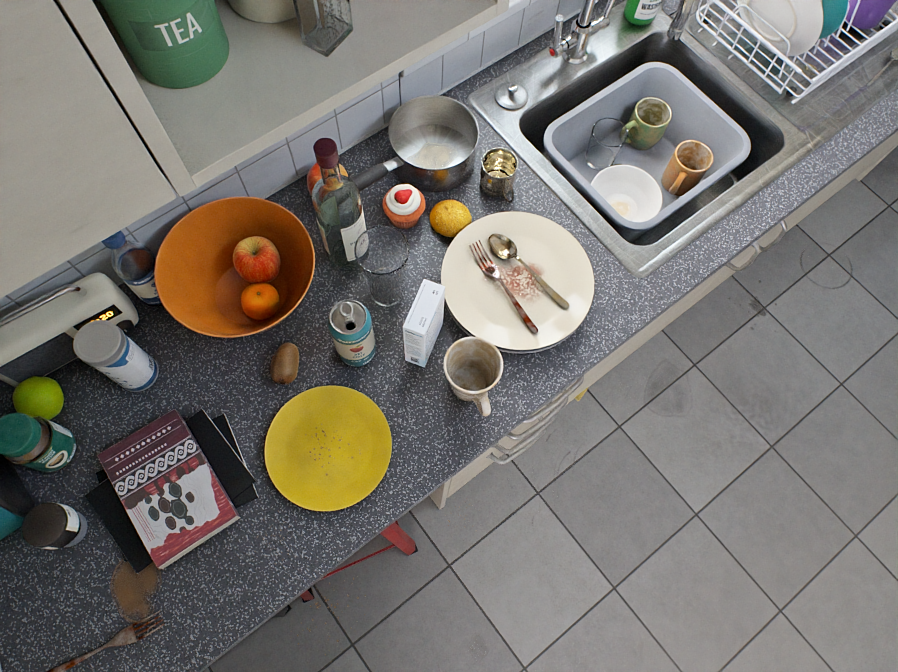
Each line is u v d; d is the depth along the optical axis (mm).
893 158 2422
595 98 1367
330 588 1827
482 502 1925
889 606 1858
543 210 1230
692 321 2157
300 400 1067
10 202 502
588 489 1949
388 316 1142
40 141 478
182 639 949
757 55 1390
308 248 1071
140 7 548
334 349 1117
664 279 1186
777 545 1908
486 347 1036
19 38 413
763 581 1871
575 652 1789
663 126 1410
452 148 1268
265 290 1091
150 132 535
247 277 1091
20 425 936
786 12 1249
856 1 1371
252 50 659
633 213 1416
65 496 1016
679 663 1787
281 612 1751
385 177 1245
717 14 1402
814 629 1829
